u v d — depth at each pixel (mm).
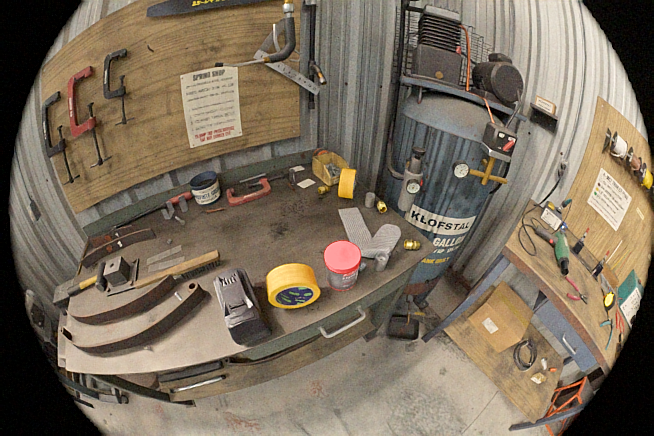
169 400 424
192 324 340
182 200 664
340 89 877
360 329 920
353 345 1044
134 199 597
